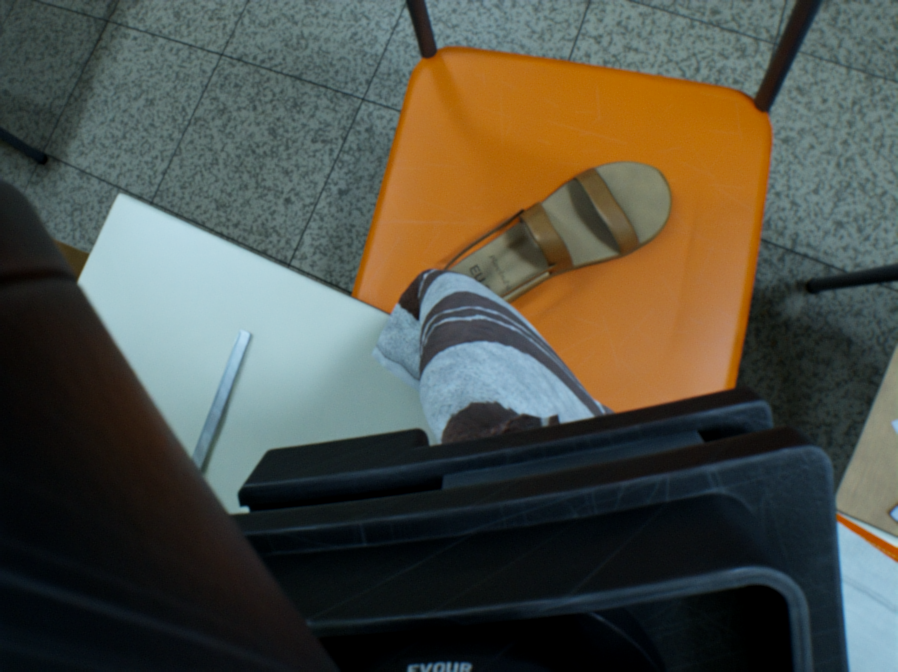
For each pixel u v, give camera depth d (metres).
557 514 0.091
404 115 0.819
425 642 0.078
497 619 0.077
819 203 1.009
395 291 0.771
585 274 0.703
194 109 1.488
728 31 1.128
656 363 0.655
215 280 0.534
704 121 0.691
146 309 0.550
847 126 1.017
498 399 0.213
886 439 0.552
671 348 0.653
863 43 1.034
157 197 1.466
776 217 1.031
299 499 0.120
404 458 0.117
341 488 0.117
